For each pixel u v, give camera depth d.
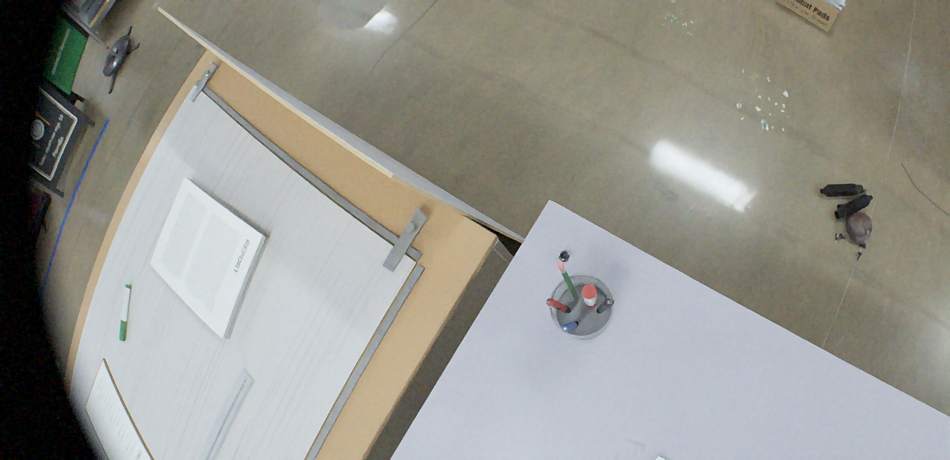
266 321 0.710
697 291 0.697
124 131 2.012
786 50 1.842
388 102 1.873
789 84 1.791
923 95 1.747
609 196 1.693
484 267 0.771
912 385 1.382
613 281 0.710
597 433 0.641
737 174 1.689
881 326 1.470
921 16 1.887
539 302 0.707
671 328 0.682
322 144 0.815
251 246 0.730
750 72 1.816
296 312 0.714
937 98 1.739
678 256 1.613
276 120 0.841
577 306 0.699
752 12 1.910
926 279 1.503
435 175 1.759
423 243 0.745
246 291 0.727
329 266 0.736
